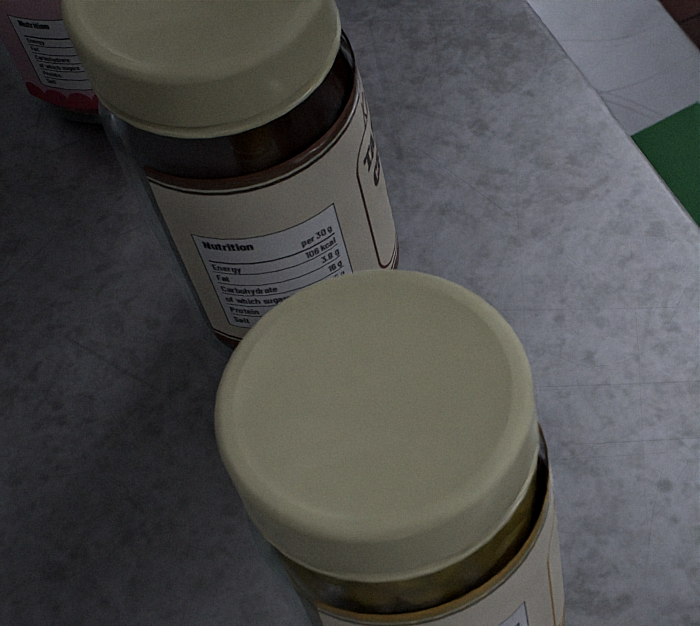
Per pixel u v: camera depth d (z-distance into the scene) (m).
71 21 0.334
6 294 0.450
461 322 0.291
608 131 0.478
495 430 0.279
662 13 1.442
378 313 0.293
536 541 0.309
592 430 0.422
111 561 0.404
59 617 0.396
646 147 1.356
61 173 0.474
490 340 0.289
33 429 0.426
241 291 0.392
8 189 0.471
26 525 0.410
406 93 0.488
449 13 0.506
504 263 0.452
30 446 0.423
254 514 0.280
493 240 0.457
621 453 0.418
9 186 0.471
